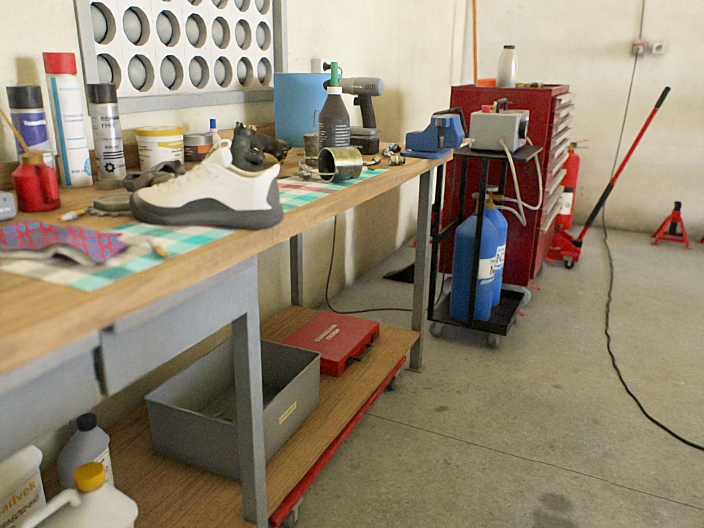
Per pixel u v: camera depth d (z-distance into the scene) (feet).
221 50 6.372
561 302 9.648
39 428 2.341
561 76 13.519
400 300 9.641
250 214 3.266
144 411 5.537
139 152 4.968
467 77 14.454
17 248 2.855
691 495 5.344
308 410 5.455
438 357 7.790
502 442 6.057
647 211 13.562
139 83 5.459
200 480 4.638
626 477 5.567
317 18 7.898
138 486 4.564
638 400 6.799
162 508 4.343
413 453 5.868
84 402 2.529
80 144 4.271
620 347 8.134
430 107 12.787
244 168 4.710
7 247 2.884
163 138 4.866
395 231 12.011
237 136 4.754
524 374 7.392
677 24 12.255
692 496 5.332
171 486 4.568
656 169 13.224
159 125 5.583
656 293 10.084
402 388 7.037
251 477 4.074
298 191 4.297
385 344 6.916
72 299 2.330
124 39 5.172
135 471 4.729
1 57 4.113
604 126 13.432
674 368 7.588
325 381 6.098
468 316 7.905
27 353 2.089
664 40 12.438
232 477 4.627
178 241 3.075
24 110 3.859
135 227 3.322
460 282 7.902
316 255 8.973
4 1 4.071
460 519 5.027
